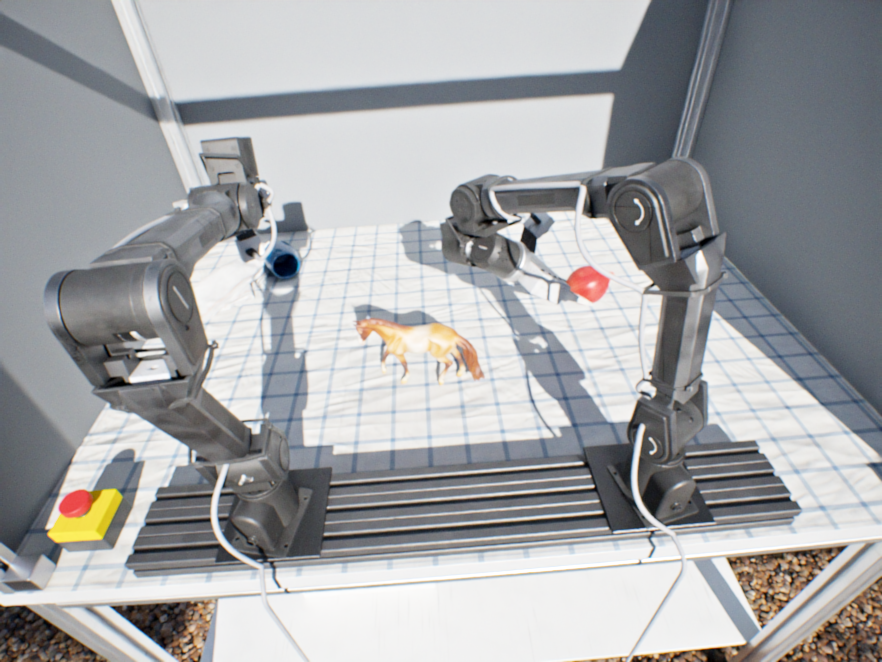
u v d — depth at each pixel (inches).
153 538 25.67
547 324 40.43
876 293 30.84
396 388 35.62
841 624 52.12
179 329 14.22
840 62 31.99
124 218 39.79
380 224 56.11
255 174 25.84
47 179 31.70
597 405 33.31
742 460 27.45
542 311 41.83
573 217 55.08
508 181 24.95
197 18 42.24
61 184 32.95
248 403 35.23
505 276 29.31
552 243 50.77
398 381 36.17
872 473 28.01
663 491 23.35
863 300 31.86
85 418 33.65
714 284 18.29
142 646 34.54
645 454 23.06
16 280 28.73
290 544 24.62
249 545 24.49
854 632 51.54
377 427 32.86
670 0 43.34
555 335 39.28
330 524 25.82
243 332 41.81
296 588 27.19
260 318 43.26
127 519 28.38
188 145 48.63
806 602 36.45
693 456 28.17
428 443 31.60
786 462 28.96
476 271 47.34
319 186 52.78
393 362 37.82
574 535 25.05
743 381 34.26
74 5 35.21
